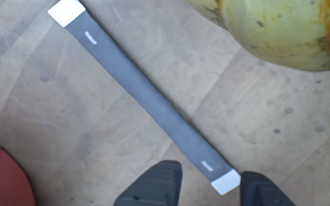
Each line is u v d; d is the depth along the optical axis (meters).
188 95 0.243
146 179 0.138
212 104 0.243
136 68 0.236
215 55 0.235
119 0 0.230
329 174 0.250
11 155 0.262
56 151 0.259
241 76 0.237
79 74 0.244
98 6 0.232
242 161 0.252
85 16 0.229
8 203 0.231
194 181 0.258
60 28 0.237
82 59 0.241
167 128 0.242
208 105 0.244
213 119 0.246
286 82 0.237
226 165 0.248
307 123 0.242
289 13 0.133
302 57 0.144
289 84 0.237
